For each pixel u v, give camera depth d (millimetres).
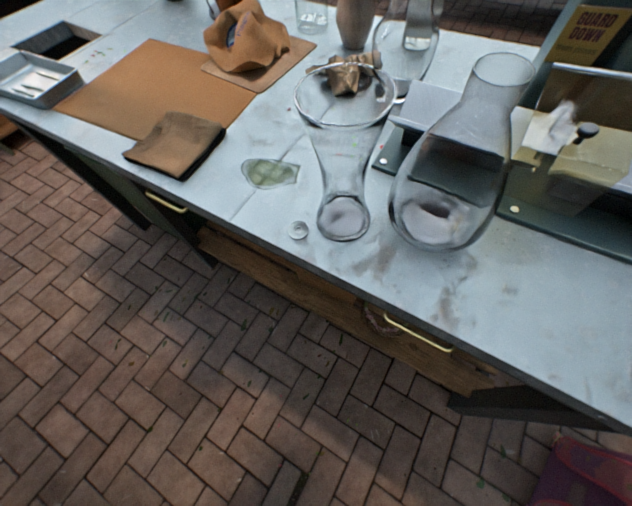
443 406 1166
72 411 1245
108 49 881
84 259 1596
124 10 990
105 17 973
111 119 725
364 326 1116
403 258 499
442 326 442
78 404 1255
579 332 427
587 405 389
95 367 1322
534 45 2267
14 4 2008
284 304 1407
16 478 1156
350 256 507
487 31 2402
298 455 1119
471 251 498
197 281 1492
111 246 1627
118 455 1160
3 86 805
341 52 806
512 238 505
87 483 1128
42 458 1177
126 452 1162
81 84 799
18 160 1996
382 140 635
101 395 1266
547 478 1012
